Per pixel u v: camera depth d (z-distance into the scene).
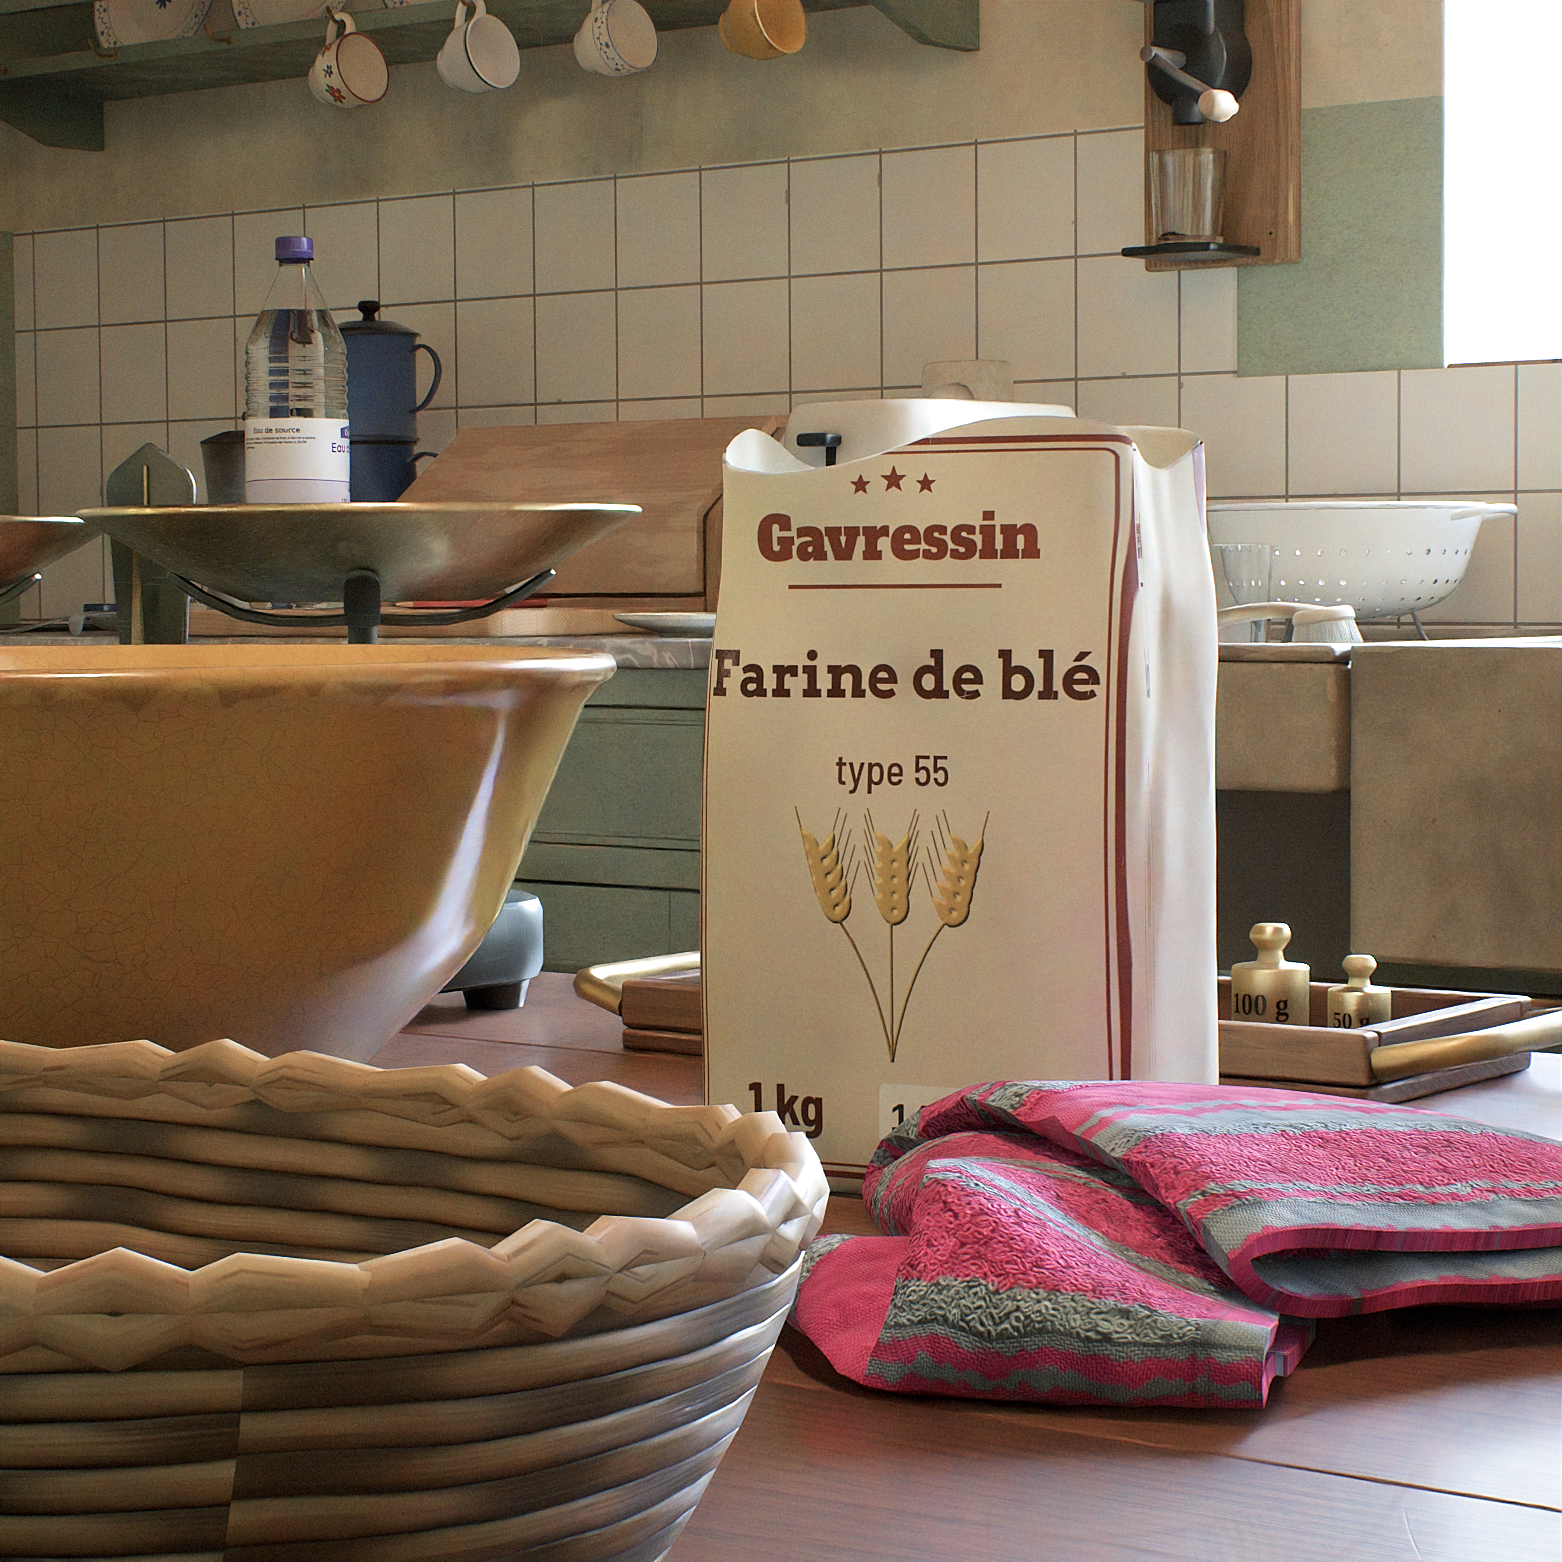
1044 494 0.864
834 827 0.889
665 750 2.864
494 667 0.857
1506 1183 0.743
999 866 0.870
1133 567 0.868
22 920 0.818
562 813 2.934
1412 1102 1.045
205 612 3.167
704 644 2.813
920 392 3.419
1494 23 3.142
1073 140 3.301
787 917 0.897
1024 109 3.341
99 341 4.115
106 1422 0.405
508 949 1.263
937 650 0.876
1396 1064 1.021
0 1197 0.595
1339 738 2.483
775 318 3.520
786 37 3.271
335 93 3.547
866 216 3.447
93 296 4.117
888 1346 0.673
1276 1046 1.039
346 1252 0.566
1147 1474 0.616
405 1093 0.563
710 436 3.314
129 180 4.083
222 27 3.980
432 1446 0.416
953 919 0.877
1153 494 0.885
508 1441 0.422
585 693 0.916
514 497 3.368
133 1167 0.589
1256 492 3.201
